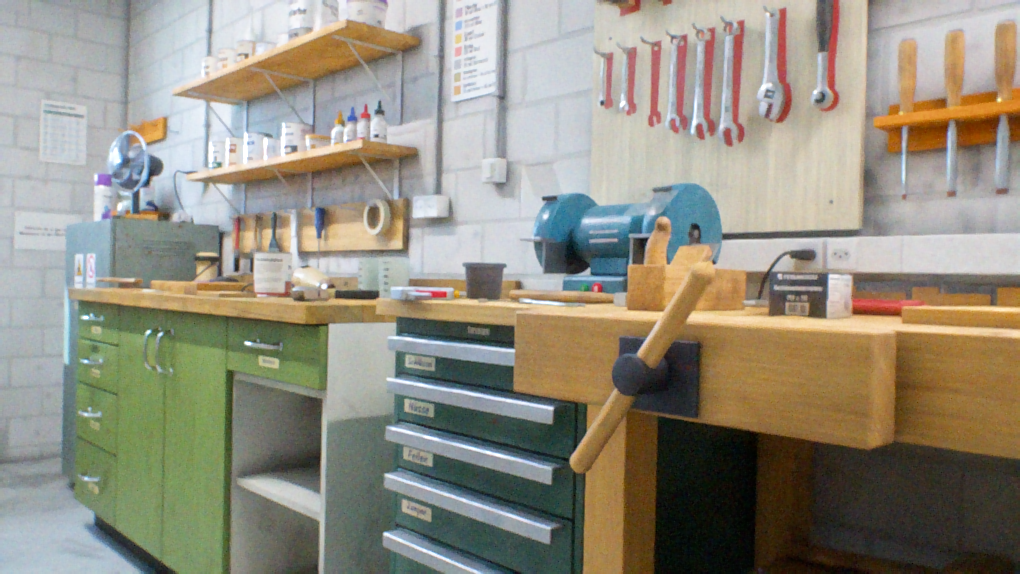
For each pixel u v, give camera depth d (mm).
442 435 1398
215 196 3455
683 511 1339
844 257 1418
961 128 1317
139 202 3556
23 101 3966
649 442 1129
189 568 2187
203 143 3554
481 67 2207
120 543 2792
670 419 1310
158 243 3207
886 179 1424
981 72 1316
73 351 3409
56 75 4061
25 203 3981
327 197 2790
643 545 1125
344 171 2713
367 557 1794
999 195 1295
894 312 1112
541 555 1231
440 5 2328
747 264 1563
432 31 2376
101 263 3156
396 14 2509
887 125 1349
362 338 1775
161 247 3216
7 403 3945
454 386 1382
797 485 1408
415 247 2420
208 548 2099
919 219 1383
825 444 1498
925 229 1375
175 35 3809
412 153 2405
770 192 1547
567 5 1985
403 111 2475
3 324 3928
